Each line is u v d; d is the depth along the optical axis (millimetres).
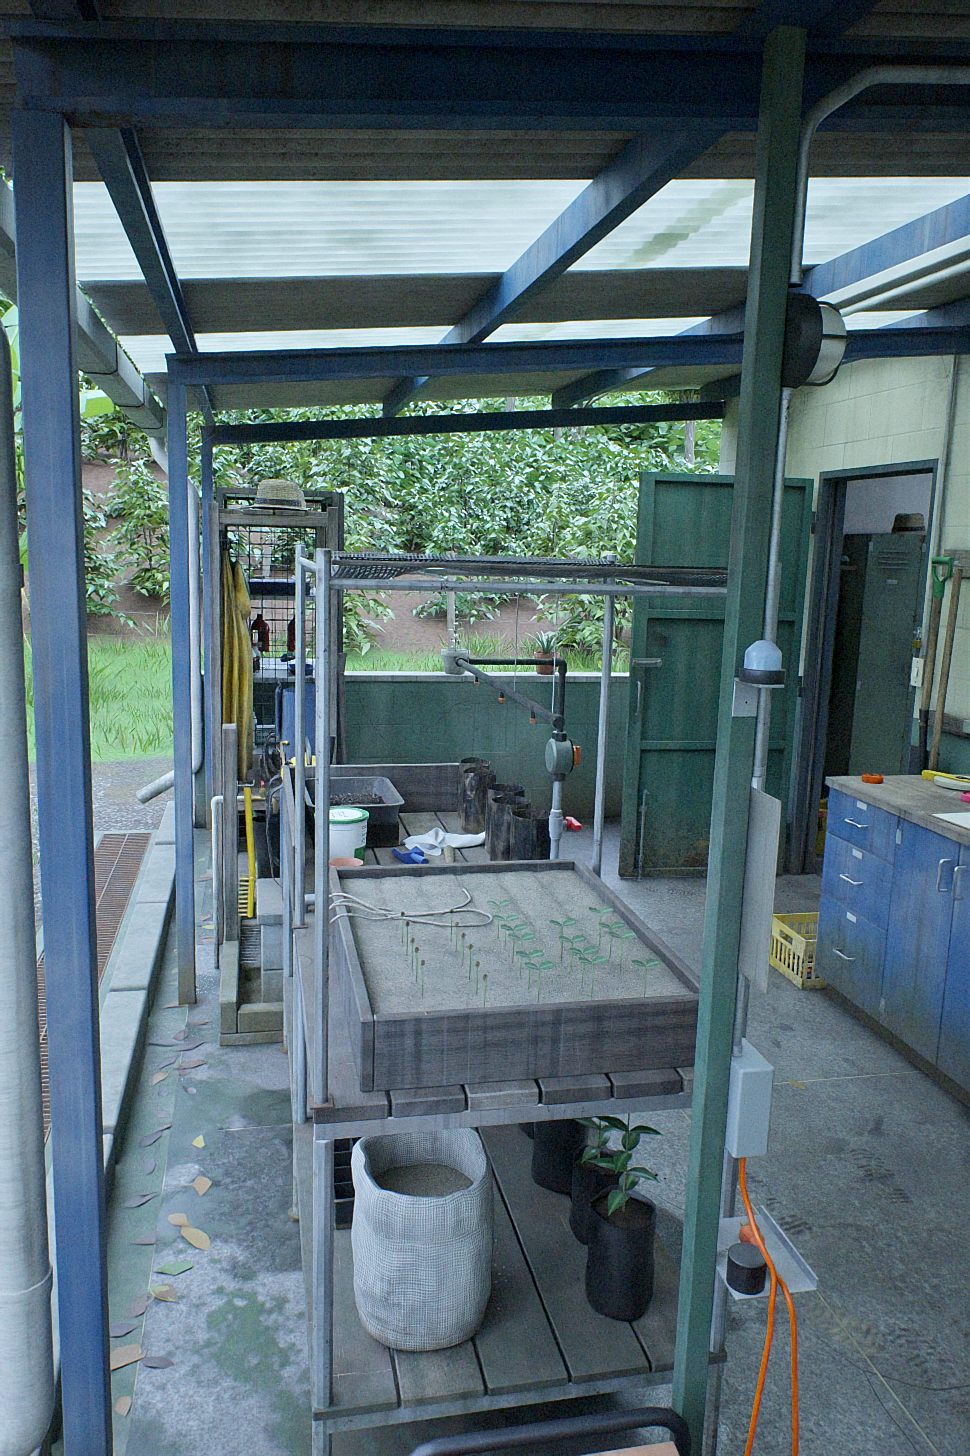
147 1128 3038
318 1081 1654
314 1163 1684
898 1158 3000
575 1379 1841
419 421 6034
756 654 1388
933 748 4193
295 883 2410
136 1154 2909
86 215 2342
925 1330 2336
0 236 1956
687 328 4365
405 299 3396
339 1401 1766
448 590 1572
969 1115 3244
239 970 3999
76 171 2058
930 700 4441
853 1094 3349
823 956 4014
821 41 1431
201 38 1275
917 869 3441
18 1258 1469
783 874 5622
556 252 2586
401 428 6020
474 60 1387
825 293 3272
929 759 4212
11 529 1330
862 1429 2066
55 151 1258
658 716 5357
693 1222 1594
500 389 5913
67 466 1319
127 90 1309
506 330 4075
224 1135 3011
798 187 1368
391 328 3903
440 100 1343
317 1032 1641
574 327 4128
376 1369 1837
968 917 3196
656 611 5234
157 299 2709
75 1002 1434
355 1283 1933
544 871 2556
